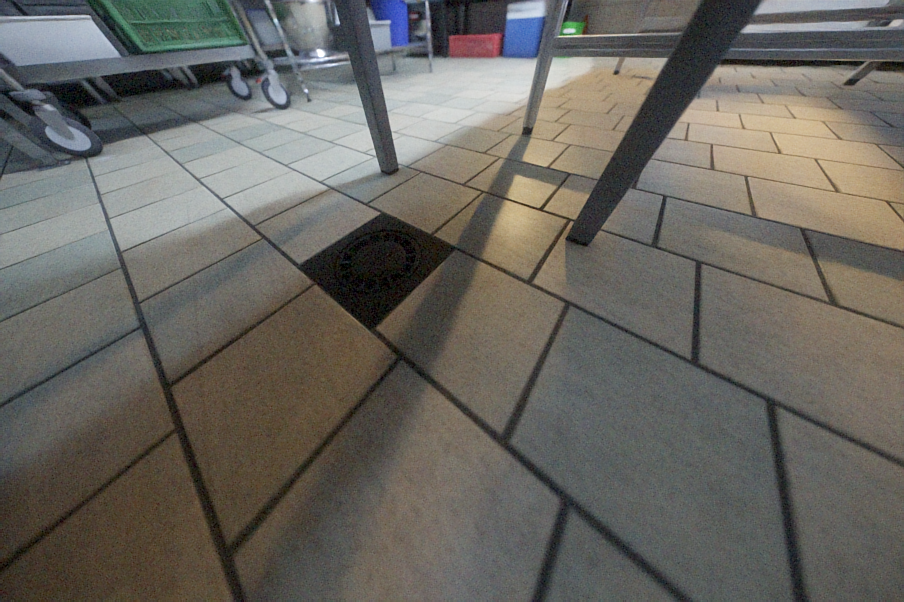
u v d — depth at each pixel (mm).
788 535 156
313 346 265
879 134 586
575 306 287
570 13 1951
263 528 169
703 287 294
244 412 222
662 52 446
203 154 728
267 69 996
